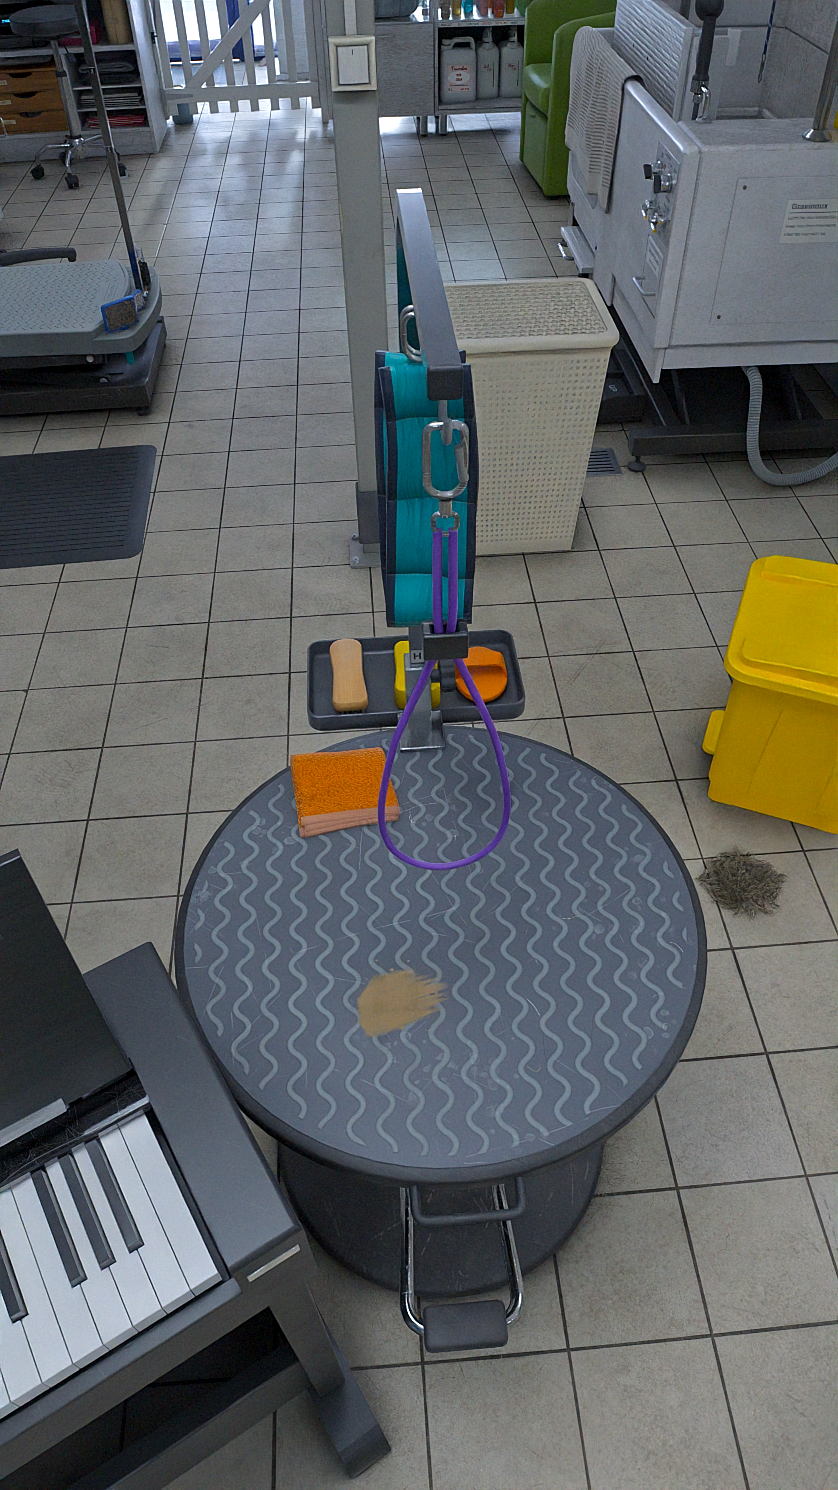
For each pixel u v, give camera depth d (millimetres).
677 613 2405
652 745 2105
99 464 2910
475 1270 1379
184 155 5012
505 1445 1258
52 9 4336
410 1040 990
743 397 3006
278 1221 726
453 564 671
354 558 2542
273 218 4335
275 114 5509
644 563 2545
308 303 3694
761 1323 1349
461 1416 1281
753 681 1674
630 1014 1005
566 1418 1277
